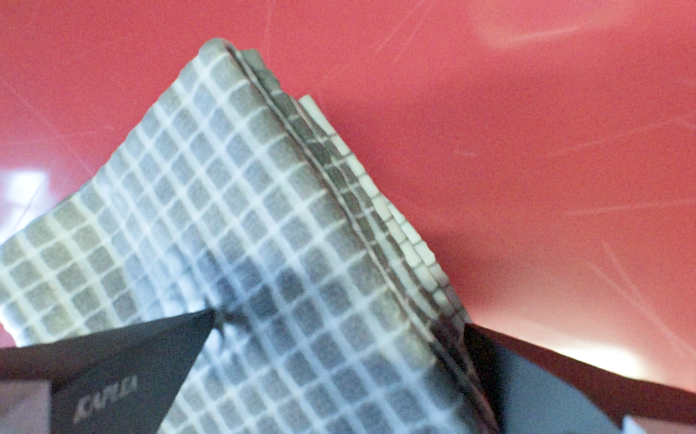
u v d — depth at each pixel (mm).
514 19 223
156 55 303
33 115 330
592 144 199
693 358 174
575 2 215
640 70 199
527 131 209
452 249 210
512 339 94
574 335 186
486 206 208
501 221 205
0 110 341
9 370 60
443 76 230
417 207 220
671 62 196
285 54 267
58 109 323
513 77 217
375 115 238
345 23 257
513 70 218
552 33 215
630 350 179
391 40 244
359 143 238
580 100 205
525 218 202
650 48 200
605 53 205
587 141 200
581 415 60
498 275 200
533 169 205
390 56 243
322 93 253
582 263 190
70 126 316
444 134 223
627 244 187
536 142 207
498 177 209
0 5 364
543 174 203
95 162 301
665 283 180
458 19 233
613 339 182
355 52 251
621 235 188
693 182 185
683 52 196
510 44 221
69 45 333
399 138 231
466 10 233
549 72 212
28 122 330
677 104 192
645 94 197
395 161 229
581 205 195
